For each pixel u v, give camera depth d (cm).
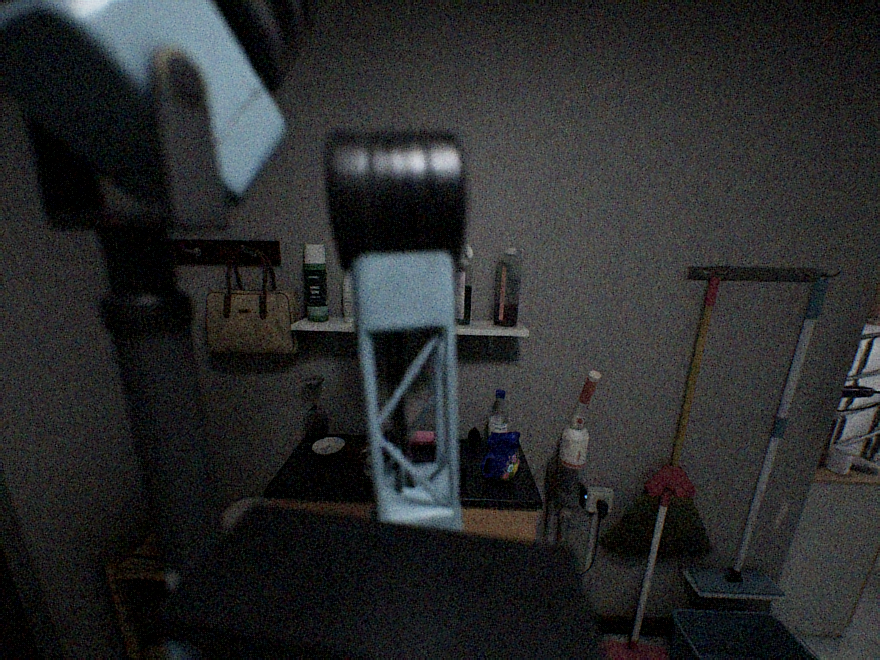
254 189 111.9
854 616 159.5
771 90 99.7
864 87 98.7
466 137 105.8
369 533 30.5
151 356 27.0
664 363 120.9
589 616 23.9
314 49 101.6
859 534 137.1
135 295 25.9
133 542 130.5
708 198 107.4
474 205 110.5
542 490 135.5
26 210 94.4
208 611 23.8
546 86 101.6
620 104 102.0
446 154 26.9
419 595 25.1
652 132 103.5
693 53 98.2
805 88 99.3
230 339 112.3
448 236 28.4
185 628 23.3
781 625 135.1
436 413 41.6
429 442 122.3
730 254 111.2
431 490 35.6
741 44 97.3
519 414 127.9
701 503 134.2
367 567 27.3
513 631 22.9
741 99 100.5
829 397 121.7
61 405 104.4
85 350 111.0
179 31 22.2
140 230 25.4
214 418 133.2
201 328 124.4
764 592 130.7
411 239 28.3
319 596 24.9
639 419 126.5
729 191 106.7
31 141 26.3
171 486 29.7
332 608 24.1
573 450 114.7
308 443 124.1
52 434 102.2
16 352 93.1
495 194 109.5
